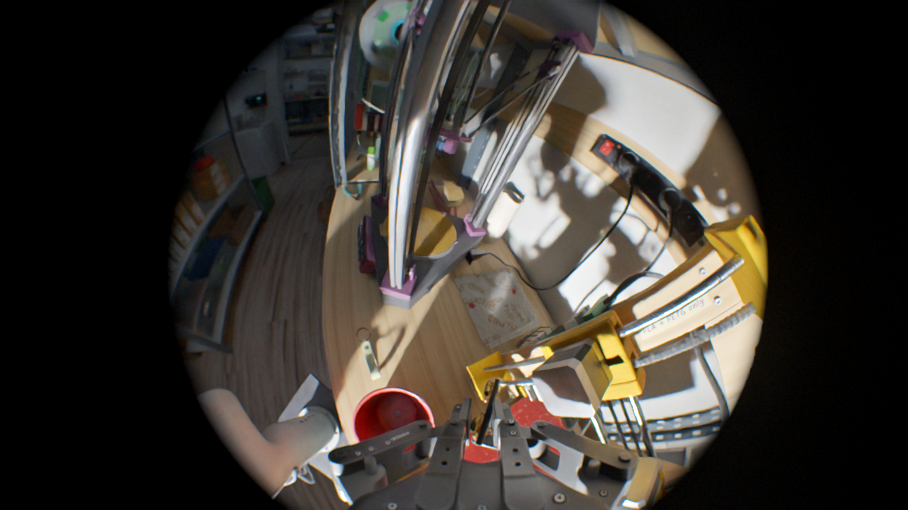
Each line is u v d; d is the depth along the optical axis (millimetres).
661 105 106
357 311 289
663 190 146
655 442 122
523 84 364
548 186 425
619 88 159
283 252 851
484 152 628
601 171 266
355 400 195
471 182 752
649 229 223
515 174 520
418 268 333
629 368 69
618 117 199
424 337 313
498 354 289
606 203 297
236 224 522
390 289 268
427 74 62
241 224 578
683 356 152
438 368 286
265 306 611
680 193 125
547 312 477
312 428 158
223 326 324
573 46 100
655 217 192
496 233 525
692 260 57
